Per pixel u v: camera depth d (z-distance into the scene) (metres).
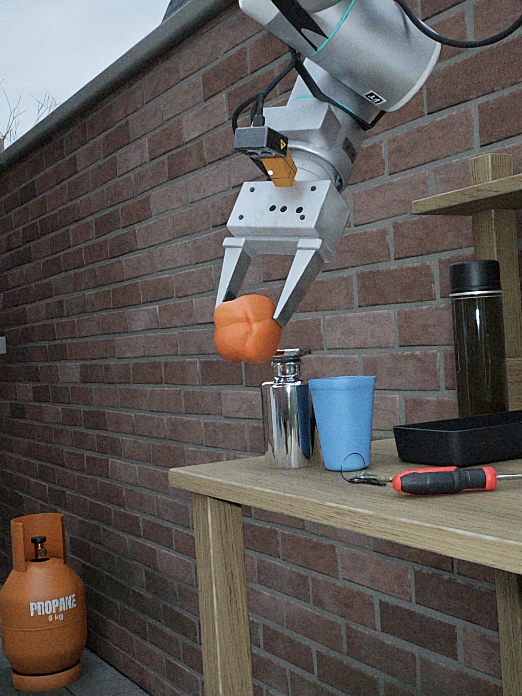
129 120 2.598
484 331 1.171
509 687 1.344
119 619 2.906
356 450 0.998
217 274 2.194
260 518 2.084
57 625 2.792
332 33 0.968
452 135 1.472
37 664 2.788
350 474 0.981
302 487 0.916
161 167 2.427
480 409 1.173
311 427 1.059
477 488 0.827
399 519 0.739
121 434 2.798
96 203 2.857
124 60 2.516
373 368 1.685
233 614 1.093
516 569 0.631
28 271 3.520
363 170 1.677
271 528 2.044
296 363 1.066
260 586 2.108
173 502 2.492
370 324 1.686
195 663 2.432
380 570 1.706
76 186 3.002
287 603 2.005
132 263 2.638
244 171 2.049
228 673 1.088
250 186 1.061
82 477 3.128
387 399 1.657
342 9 0.958
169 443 2.497
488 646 1.470
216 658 1.085
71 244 3.086
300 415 1.051
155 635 2.656
